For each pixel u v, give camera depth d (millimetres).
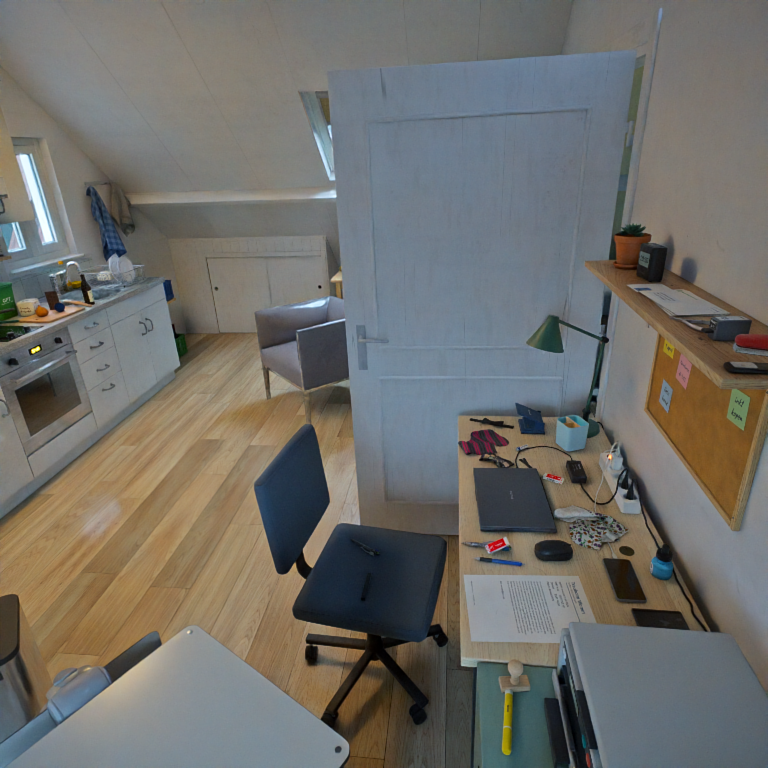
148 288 4221
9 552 2733
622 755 850
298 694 1944
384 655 1943
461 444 2018
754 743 862
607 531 1543
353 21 3147
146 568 2577
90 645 2185
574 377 2284
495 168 1986
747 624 1156
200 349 5514
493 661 1188
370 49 3320
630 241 1569
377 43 3278
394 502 2633
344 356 3801
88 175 4424
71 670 1061
